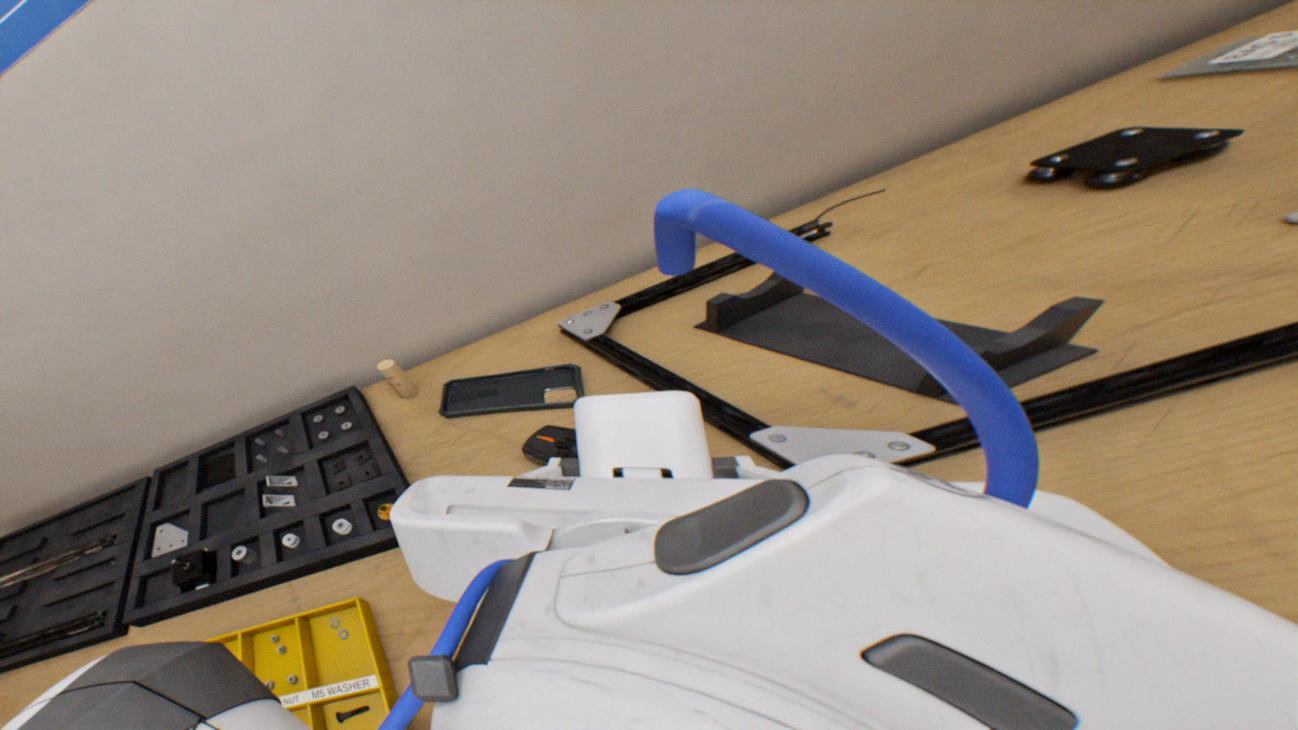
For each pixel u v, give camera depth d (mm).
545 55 402
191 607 497
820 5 398
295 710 368
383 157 450
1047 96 482
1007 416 65
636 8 384
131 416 686
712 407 385
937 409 319
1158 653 59
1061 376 300
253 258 515
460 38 385
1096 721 62
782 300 438
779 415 366
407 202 487
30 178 427
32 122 394
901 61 439
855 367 363
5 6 338
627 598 89
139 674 121
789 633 75
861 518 71
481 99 422
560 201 507
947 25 421
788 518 77
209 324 576
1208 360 264
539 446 416
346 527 465
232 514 579
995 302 353
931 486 70
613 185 500
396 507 209
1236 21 448
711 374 422
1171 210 342
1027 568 64
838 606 73
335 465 545
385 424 589
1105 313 314
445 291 581
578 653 86
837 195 513
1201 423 256
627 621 86
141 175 436
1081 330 314
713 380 417
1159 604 59
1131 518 242
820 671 74
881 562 70
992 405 64
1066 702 63
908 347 61
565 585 104
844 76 444
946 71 451
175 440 741
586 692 78
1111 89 446
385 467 495
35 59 363
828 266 55
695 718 70
